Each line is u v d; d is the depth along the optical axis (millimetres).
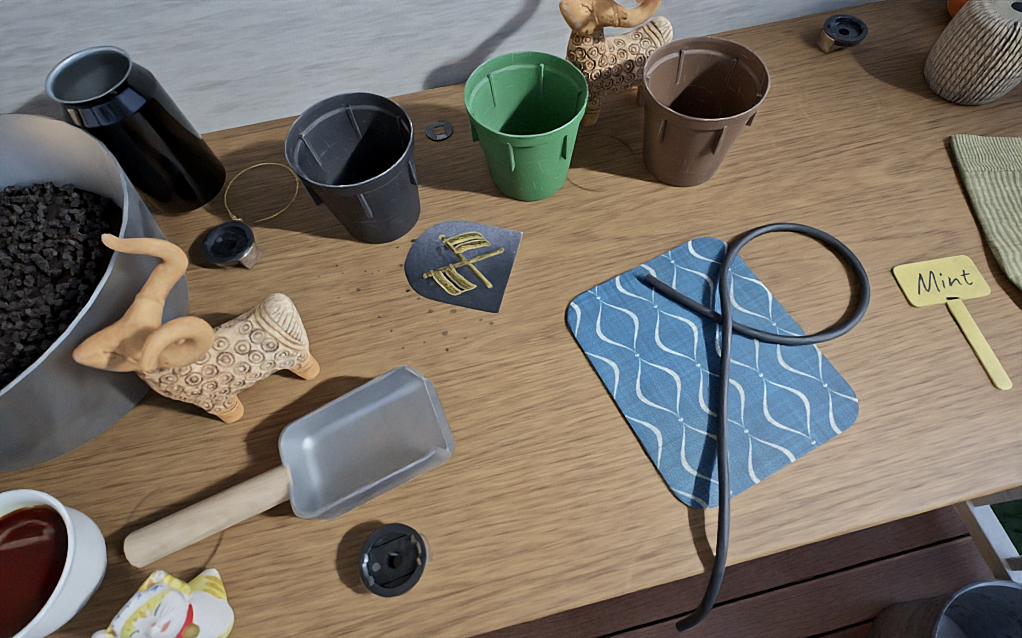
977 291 393
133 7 410
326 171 419
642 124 483
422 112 500
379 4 451
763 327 386
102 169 376
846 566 1085
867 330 385
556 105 433
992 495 986
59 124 368
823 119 478
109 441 368
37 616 269
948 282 398
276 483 322
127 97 363
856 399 360
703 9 529
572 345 388
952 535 1103
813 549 1101
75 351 277
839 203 436
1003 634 945
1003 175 436
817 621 1043
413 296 411
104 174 379
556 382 375
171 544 317
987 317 386
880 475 339
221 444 364
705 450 348
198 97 485
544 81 422
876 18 537
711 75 428
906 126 471
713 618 1052
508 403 370
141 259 341
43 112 463
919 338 380
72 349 300
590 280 412
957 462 341
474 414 367
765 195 442
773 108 486
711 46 412
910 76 498
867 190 441
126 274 325
